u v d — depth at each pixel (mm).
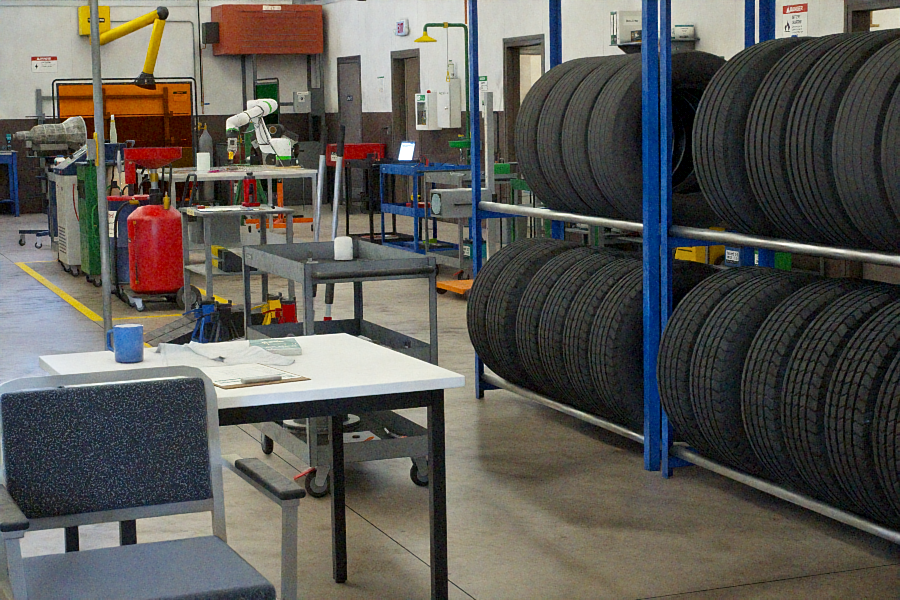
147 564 3395
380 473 6402
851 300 5140
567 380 6810
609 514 5695
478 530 5515
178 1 24033
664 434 6209
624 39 14946
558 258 7153
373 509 5832
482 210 7892
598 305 6551
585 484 6150
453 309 11505
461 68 19318
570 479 6236
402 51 21188
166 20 24021
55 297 12748
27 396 3484
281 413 3983
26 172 23540
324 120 24222
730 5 13600
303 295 5886
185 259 10469
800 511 5684
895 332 4809
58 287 13476
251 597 3219
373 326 6755
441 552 4180
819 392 5003
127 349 4418
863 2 11873
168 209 11761
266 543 5404
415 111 21700
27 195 23227
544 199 7079
